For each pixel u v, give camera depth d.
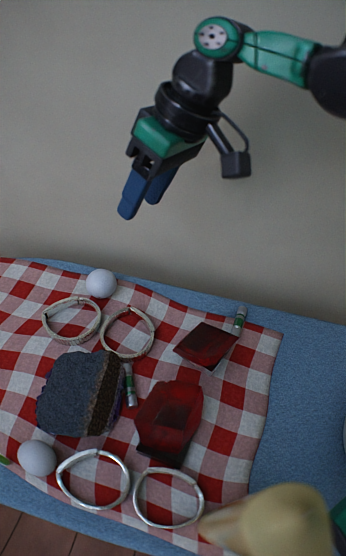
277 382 0.416
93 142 0.442
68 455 0.339
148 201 0.373
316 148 0.378
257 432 0.372
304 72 0.193
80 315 0.458
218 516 0.201
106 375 0.357
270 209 0.455
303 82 0.200
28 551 0.858
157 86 0.368
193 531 0.291
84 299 0.458
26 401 0.374
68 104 0.406
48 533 0.880
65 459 0.336
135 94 0.381
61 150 0.462
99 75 0.370
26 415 0.363
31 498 0.296
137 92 0.378
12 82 0.387
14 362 0.405
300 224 0.461
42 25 0.323
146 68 0.354
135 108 0.394
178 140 0.269
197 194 0.465
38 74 0.376
